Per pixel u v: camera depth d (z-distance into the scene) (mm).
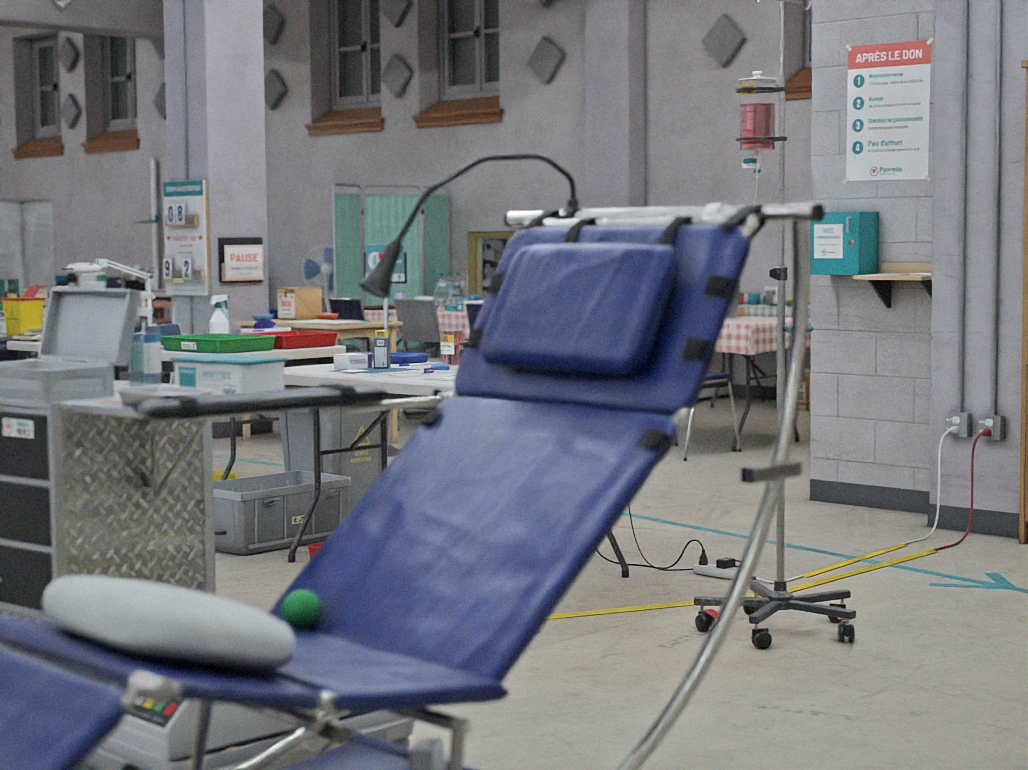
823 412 7932
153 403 2964
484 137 14870
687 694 2620
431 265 14917
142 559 3486
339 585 2760
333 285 14701
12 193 20421
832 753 4093
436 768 2513
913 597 5842
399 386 6005
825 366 7907
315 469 6659
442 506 2788
